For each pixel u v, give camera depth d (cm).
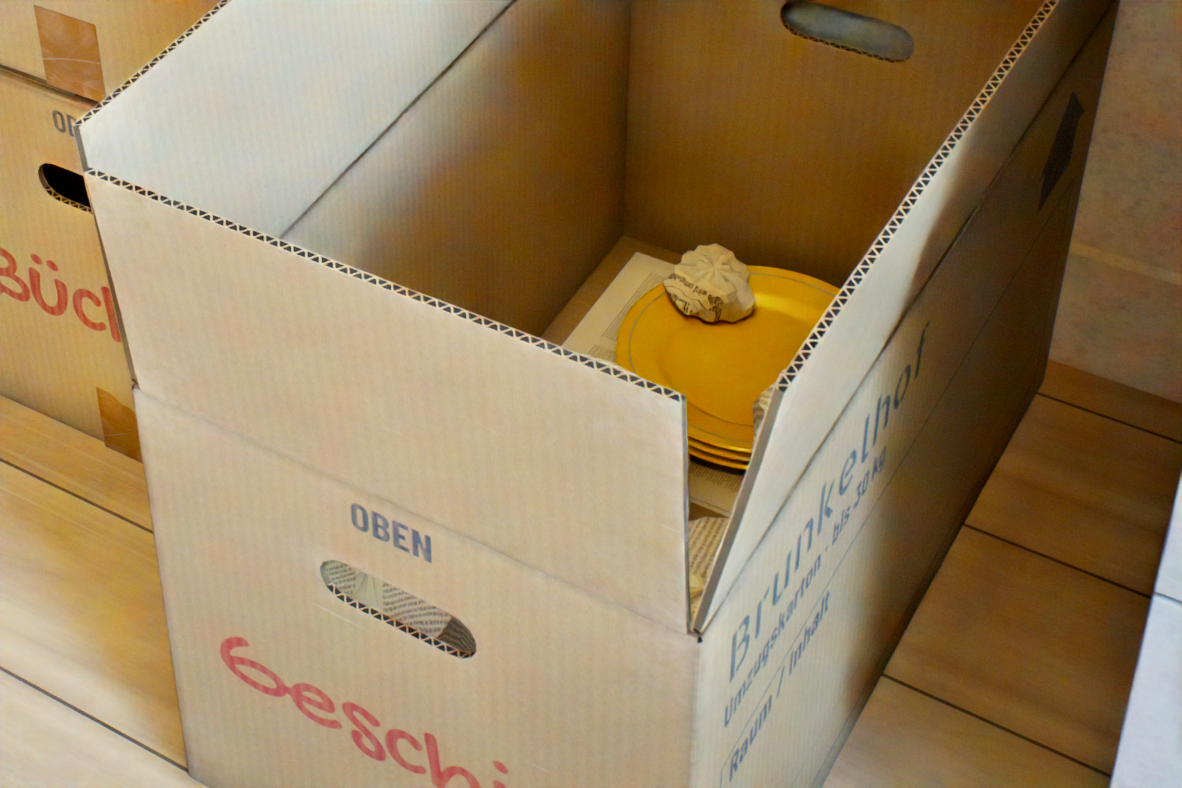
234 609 119.1
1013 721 132.4
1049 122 128.5
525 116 146.2
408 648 111.1
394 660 112.5
